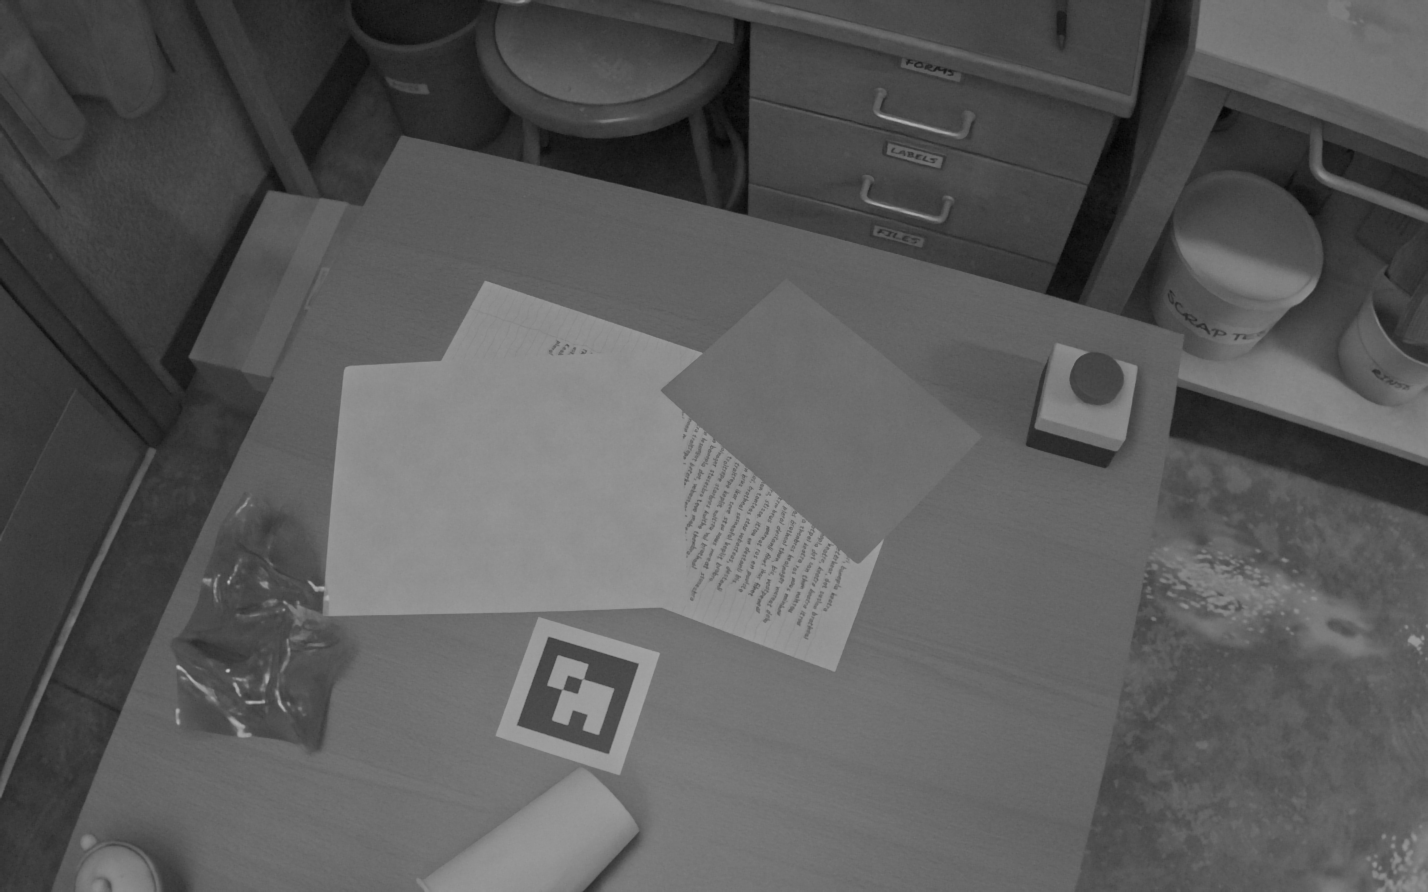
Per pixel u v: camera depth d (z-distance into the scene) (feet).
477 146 6.708
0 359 4.705
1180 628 5.479
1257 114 3.482
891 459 3.155
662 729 2.893
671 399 3.241
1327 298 5.097
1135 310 5.098
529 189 3.554
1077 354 3.067
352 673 2.973
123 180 5.175
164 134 5.368
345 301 3.420
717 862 2.758
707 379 3.269
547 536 3.102
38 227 4.694
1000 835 2.754
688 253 3.440
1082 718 2.859
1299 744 5.214
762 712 2.901
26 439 5.019
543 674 2.958
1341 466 5.777
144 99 4.435
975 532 3.068
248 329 5.650
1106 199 6.480
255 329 5.648
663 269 3.421
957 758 2.835
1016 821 2.765
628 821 2.648
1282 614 5.478
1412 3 3.244
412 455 3.209
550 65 5.041
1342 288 5.117
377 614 3.033
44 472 5.203
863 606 3.000
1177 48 5.717
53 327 4.969
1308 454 5.812
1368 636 5.404
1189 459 5.829
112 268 5.293
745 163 6.078
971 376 3.250
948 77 4.010
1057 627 2.956
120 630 5.658
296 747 2.898
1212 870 5.005
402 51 5.821
